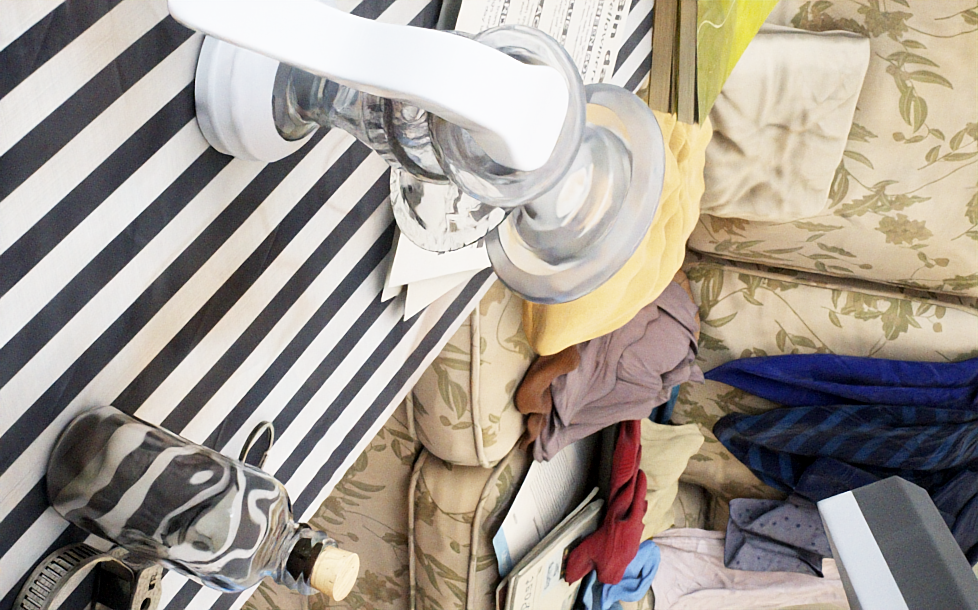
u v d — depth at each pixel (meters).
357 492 2.093
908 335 2.191
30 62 0.436
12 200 0.450
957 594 0.114
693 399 2.368
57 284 0.483
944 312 2.176
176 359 0.559
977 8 1.811
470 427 1.863
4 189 0.445
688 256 2.264
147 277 0.526
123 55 0.473
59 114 0.456
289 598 2.347
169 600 0.614
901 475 2.297
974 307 2.176
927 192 1.998
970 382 2.185
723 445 2.321
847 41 1.845
